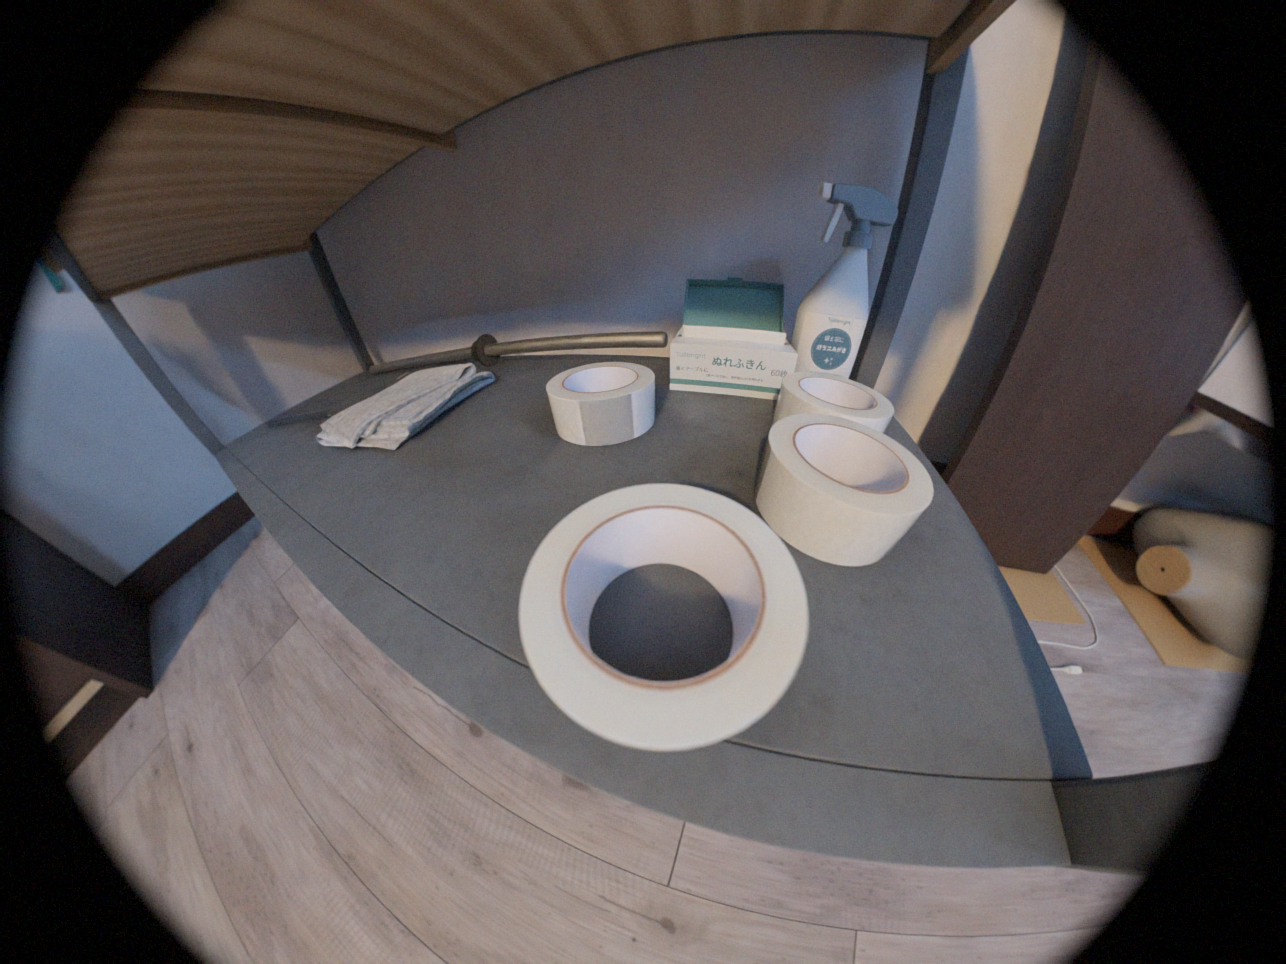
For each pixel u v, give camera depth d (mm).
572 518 132
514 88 206
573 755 94
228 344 438
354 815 176
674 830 194
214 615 328
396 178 402
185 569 396
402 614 141
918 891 116
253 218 253
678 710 71
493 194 403
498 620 141
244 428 521
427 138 255
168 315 295
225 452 392
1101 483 217
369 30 85
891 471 163
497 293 545
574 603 115
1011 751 65
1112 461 198
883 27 97
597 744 98
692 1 110
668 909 144
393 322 684
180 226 163
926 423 425
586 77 252
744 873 160
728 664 80
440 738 253
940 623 117
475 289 551
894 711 92
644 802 81
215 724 199
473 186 397
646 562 165
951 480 326
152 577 323
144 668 205
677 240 392
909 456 158
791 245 344
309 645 318
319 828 157
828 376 273
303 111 128
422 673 117
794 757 88
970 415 378
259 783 169
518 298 541
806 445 203
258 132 121
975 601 121
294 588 396
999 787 58
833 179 266
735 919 133
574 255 453
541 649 87
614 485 223
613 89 259
